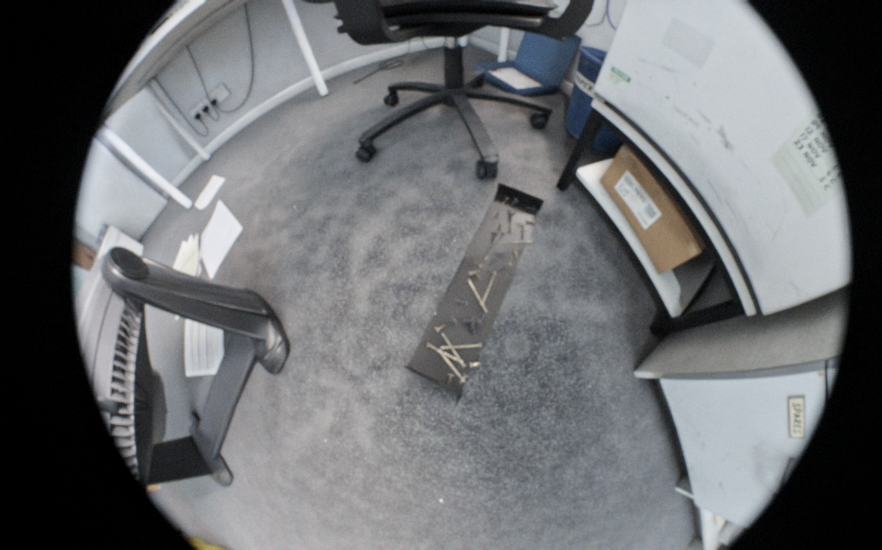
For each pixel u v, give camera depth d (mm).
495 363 395
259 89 714
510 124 652
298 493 256
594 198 538
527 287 449
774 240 97
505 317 427
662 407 330
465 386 379
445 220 507
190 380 320
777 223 88
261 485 242
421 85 575
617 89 233
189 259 470
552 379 379
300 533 197
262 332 356
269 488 244
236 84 585
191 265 460
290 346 396
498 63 815
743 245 147
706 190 182
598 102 294
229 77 520
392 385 378
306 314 425
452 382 379
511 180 553
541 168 573
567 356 395
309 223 514
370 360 395
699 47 81
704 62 89
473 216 511
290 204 543
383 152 603
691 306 406
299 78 822
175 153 555
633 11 115
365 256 476
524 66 798
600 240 490
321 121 711
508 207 518
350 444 326
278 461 284
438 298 442
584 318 422
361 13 154
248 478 241
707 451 150
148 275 119
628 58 179
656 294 435
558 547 210
